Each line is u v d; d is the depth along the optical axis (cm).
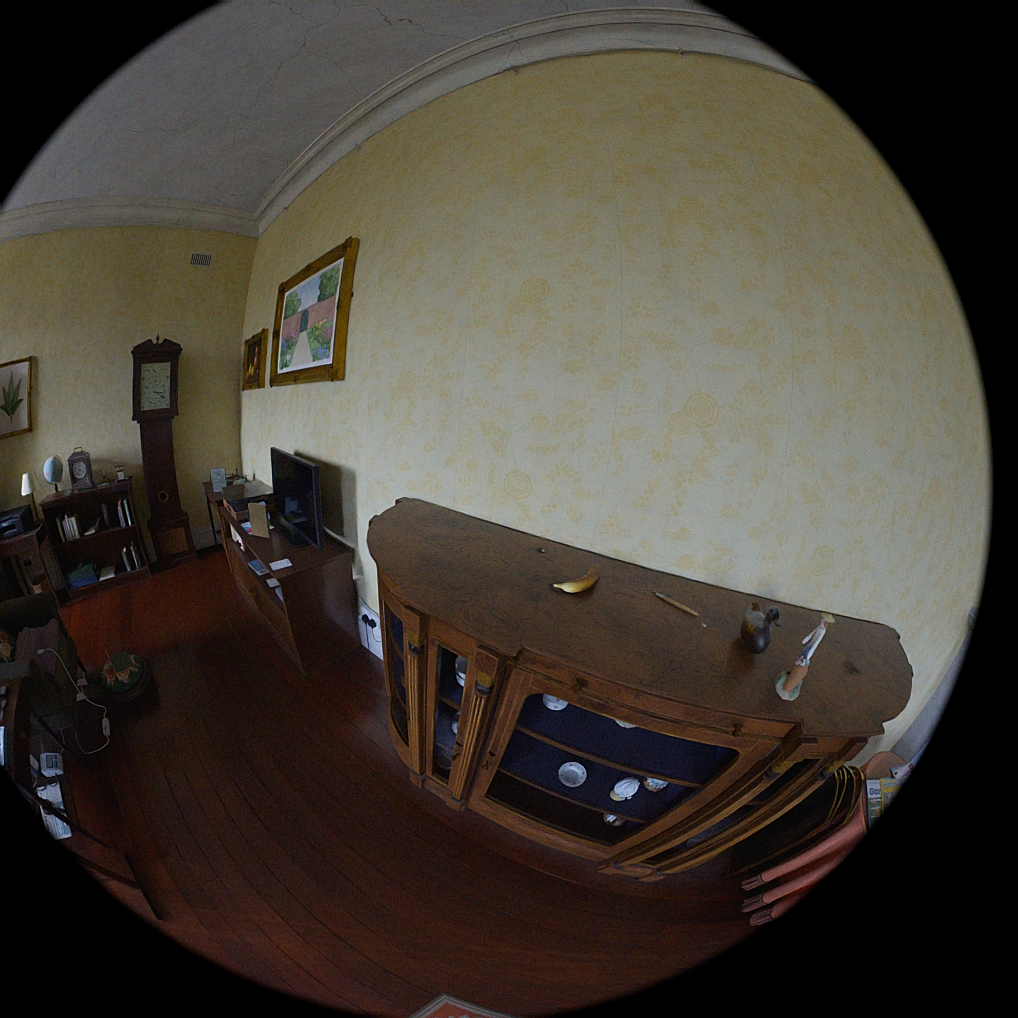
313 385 163.5
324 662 153.2
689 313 58.7
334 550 156.5
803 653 24.6
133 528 179.6
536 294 83.2
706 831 27.3
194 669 117.5
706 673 36.1
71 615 89.5
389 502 138.1
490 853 58.8
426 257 103.6
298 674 142.7
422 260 104.9
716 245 47.0
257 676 131.8
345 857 50.0
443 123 80.8
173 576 193.2
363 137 108.7
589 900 29.4
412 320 113.2
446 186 90.5
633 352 71.0
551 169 66.5
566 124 55.4
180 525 210.9
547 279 80.0
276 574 125.3
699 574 68.5
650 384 70.2
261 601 162.7
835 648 26.1
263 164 119.2
